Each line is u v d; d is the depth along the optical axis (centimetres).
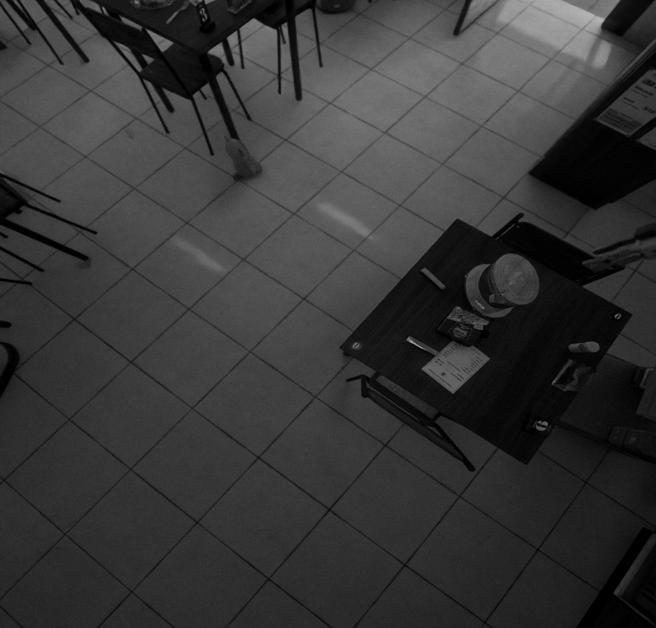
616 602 143.2
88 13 139.7
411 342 106.9
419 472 168.4
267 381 179.1
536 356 108.6
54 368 180.1
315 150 215.1
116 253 196.8
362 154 214.5
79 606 152.9
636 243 64.7
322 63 230.1
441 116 222.3
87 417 174.0
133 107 223.2
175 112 222.2
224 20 144.3
